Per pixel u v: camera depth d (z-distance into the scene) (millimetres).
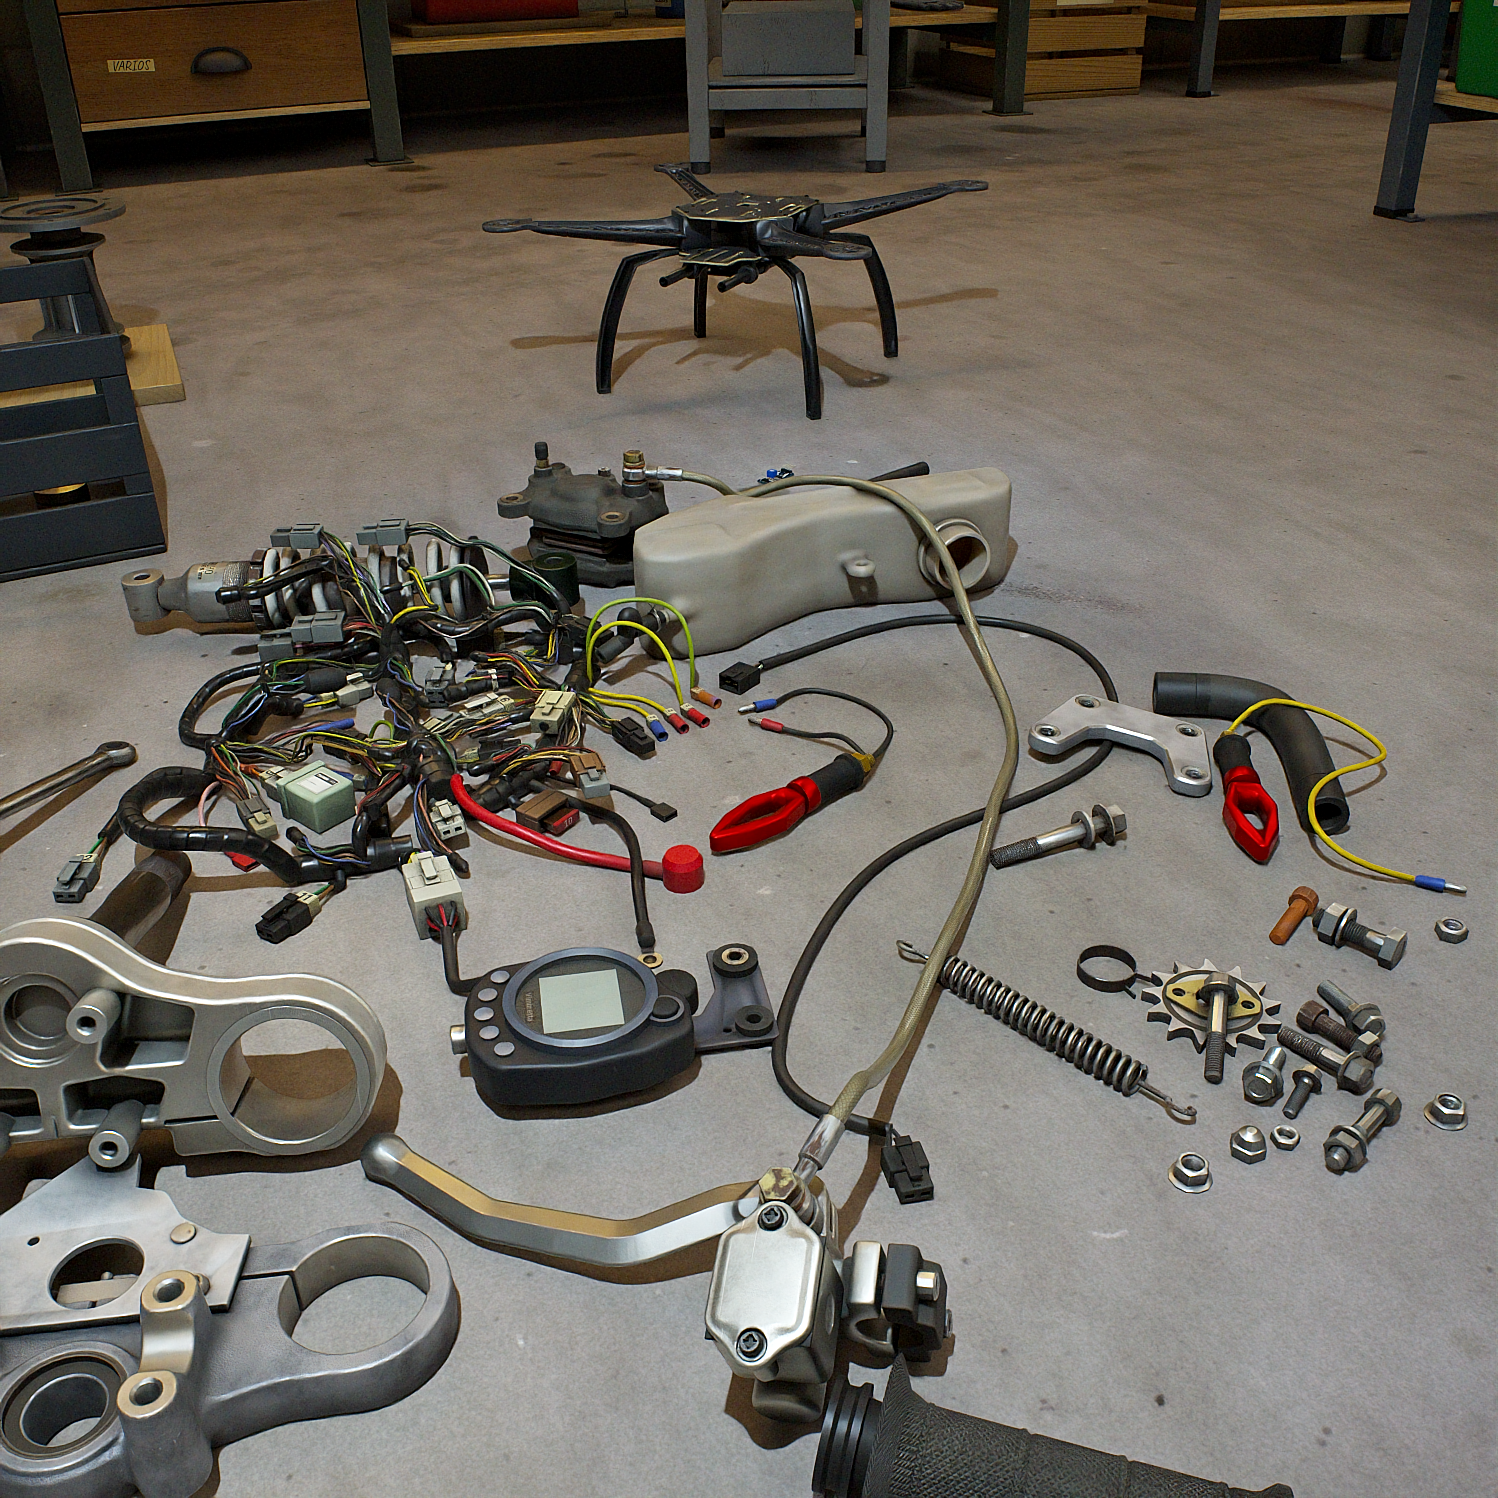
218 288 1905
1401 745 862
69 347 1045
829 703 917
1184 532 1144
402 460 1315
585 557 1057
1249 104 3290
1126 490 1223
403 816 815
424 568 1107
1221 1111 611
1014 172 2541
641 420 1399
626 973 641
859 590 1027
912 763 854
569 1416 494
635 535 967
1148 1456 477
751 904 740
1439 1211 562
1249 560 1096
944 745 871
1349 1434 481
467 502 1223
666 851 781
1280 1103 614
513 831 768
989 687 931
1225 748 830
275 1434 489
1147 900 737
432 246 2095
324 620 939
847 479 1023
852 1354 513
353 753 833
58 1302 512
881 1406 438
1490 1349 508
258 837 735
